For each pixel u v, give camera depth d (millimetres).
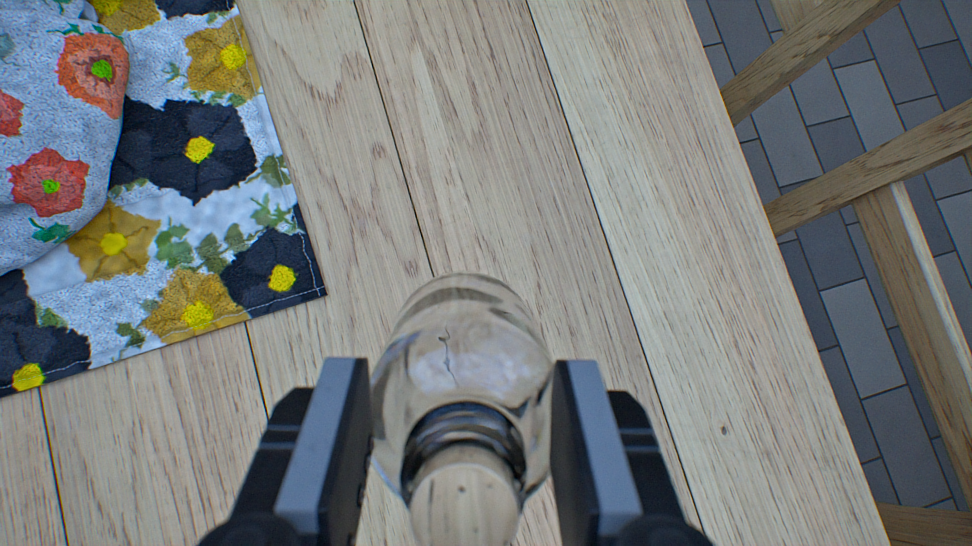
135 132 452
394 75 489
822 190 699
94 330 423
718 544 451
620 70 515
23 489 403
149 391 424
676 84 519
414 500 94
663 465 99
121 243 436
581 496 91
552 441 121
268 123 465
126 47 433
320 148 471
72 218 408
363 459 115
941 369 626
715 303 486
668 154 506
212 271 440
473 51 502
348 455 99
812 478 469
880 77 1411
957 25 1465
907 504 1229
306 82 479
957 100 1425
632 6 528
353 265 457
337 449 95
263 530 78
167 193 446
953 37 1457
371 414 124
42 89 394
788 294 495
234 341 437
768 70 730
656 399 466
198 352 432
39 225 399
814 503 466
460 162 482
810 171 1343
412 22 500
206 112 461
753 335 485
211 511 414
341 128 476
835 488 470
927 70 1431
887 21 1443
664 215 495
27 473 405
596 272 479
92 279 429
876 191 651
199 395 427
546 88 503
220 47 472
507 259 472
